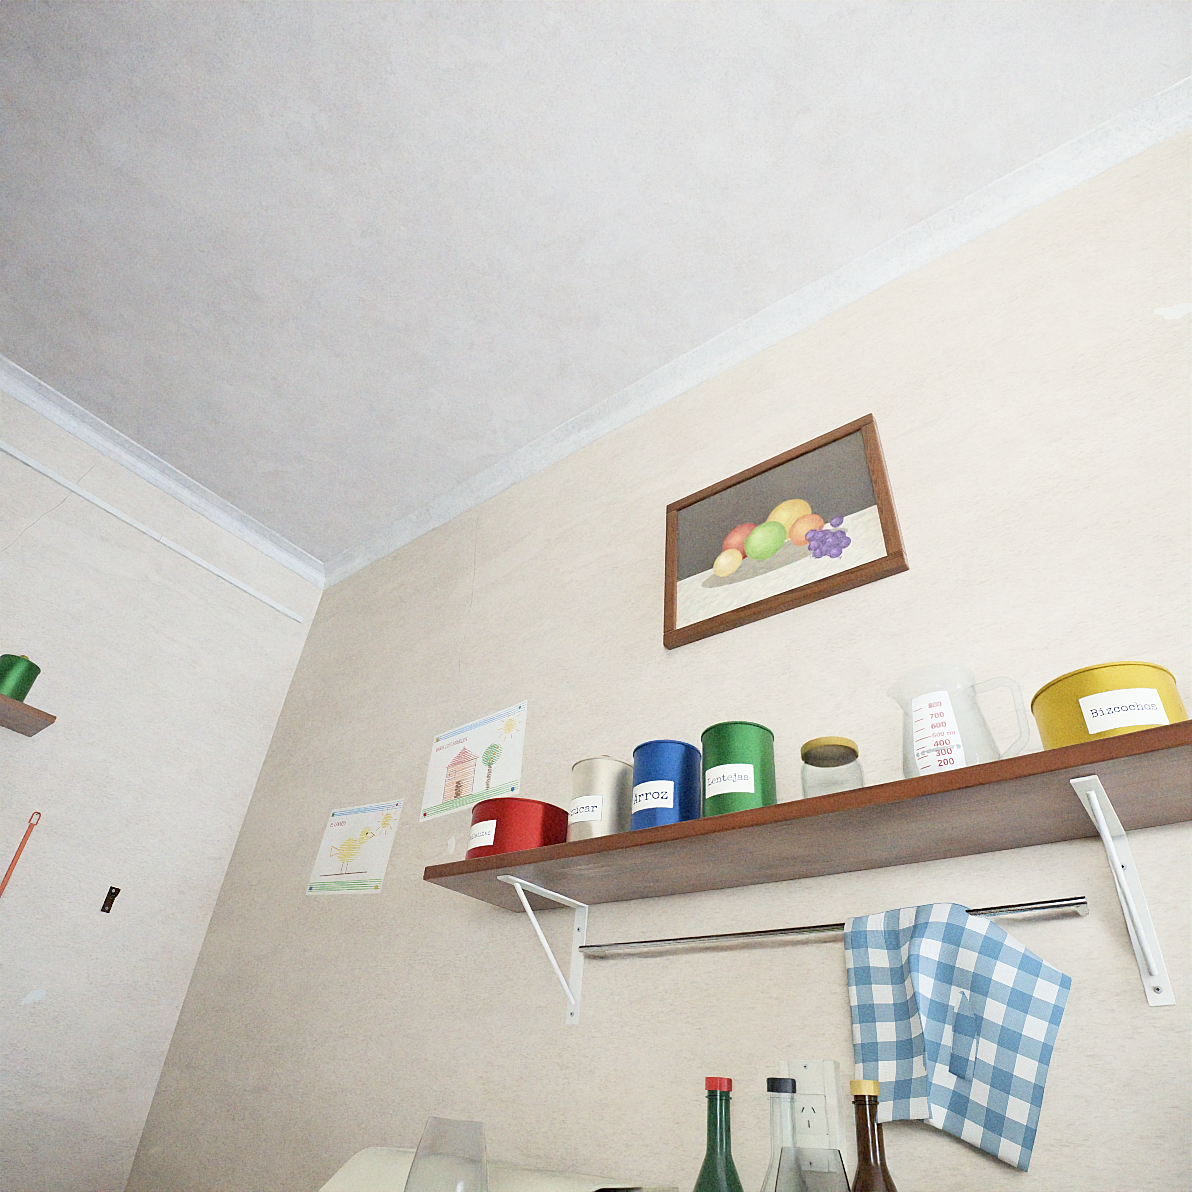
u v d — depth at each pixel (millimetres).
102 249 1645
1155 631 879
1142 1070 682
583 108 1352
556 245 1578
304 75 1331
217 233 1601
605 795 1110
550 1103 1064
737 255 1565
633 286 1643
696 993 1016
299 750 2114
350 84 1341
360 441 2088
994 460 1150
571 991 1136
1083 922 778
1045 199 1357
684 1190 888
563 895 1166
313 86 1346
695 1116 929
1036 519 1055
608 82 1312
